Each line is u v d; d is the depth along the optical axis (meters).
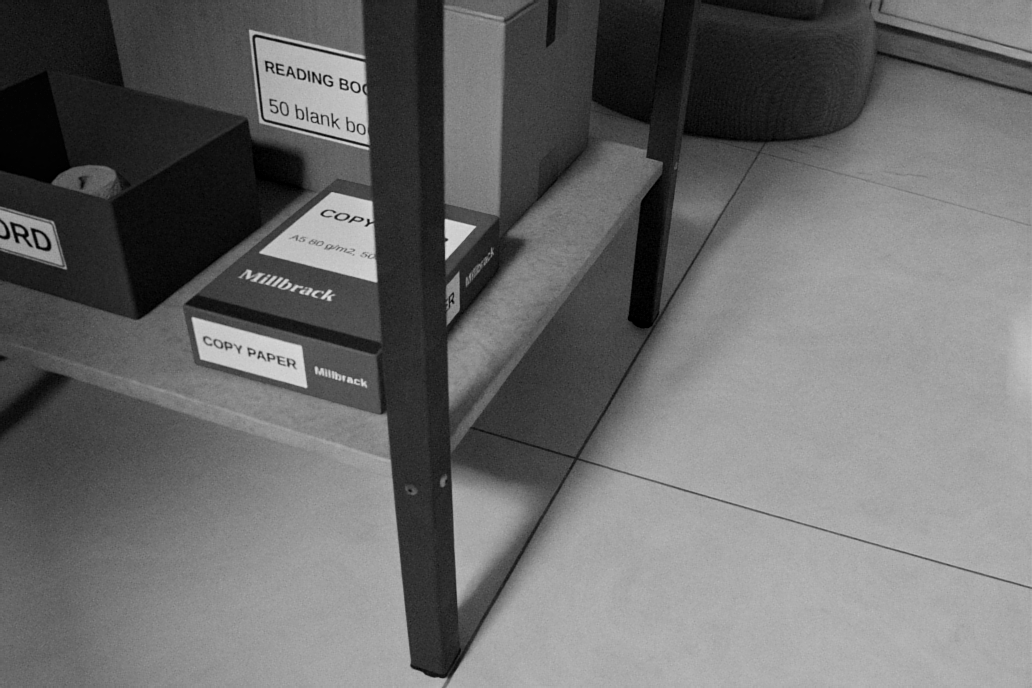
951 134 1.849
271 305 0.679
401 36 0.468
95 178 0.753
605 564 0.912
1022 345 1.326
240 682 0.748
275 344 0.667
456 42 0.784
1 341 0.677
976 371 1.259
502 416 1.038
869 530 1.007
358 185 0.821
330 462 0.943
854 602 0.931
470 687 0.787
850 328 1.281
